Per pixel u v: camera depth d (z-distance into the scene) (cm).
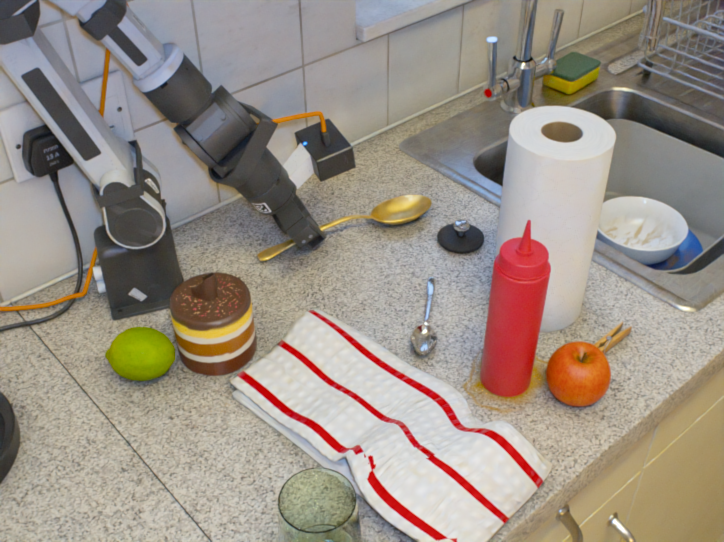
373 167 123.3
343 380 88.7
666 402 89.5
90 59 93.8
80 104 85.5
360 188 119.2
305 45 113.0
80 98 86.3
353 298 101.6
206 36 102.2
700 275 103.5
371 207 115.7
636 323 97.6
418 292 102.2
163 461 83.6
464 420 82.4
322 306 100.6
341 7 113.9
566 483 81.0
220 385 91.2
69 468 83.1
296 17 109.8
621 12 159.4
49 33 89.4
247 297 90.4
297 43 112.0
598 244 108.4
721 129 130.2
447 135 129.2
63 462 83.7
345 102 123.0
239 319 89.0
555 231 87.8
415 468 76.8
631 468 101.4
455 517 75.0
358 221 113.3
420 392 86.2
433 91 134.7
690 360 93.0
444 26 129.1
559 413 87.6
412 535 73.8
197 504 79.7
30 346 96.1
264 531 77.4
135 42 82.4
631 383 90.6
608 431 85.7
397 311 99.7
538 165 83.7
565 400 86.8
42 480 82.1
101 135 87.7
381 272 105.2
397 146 127.6
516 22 140.2
